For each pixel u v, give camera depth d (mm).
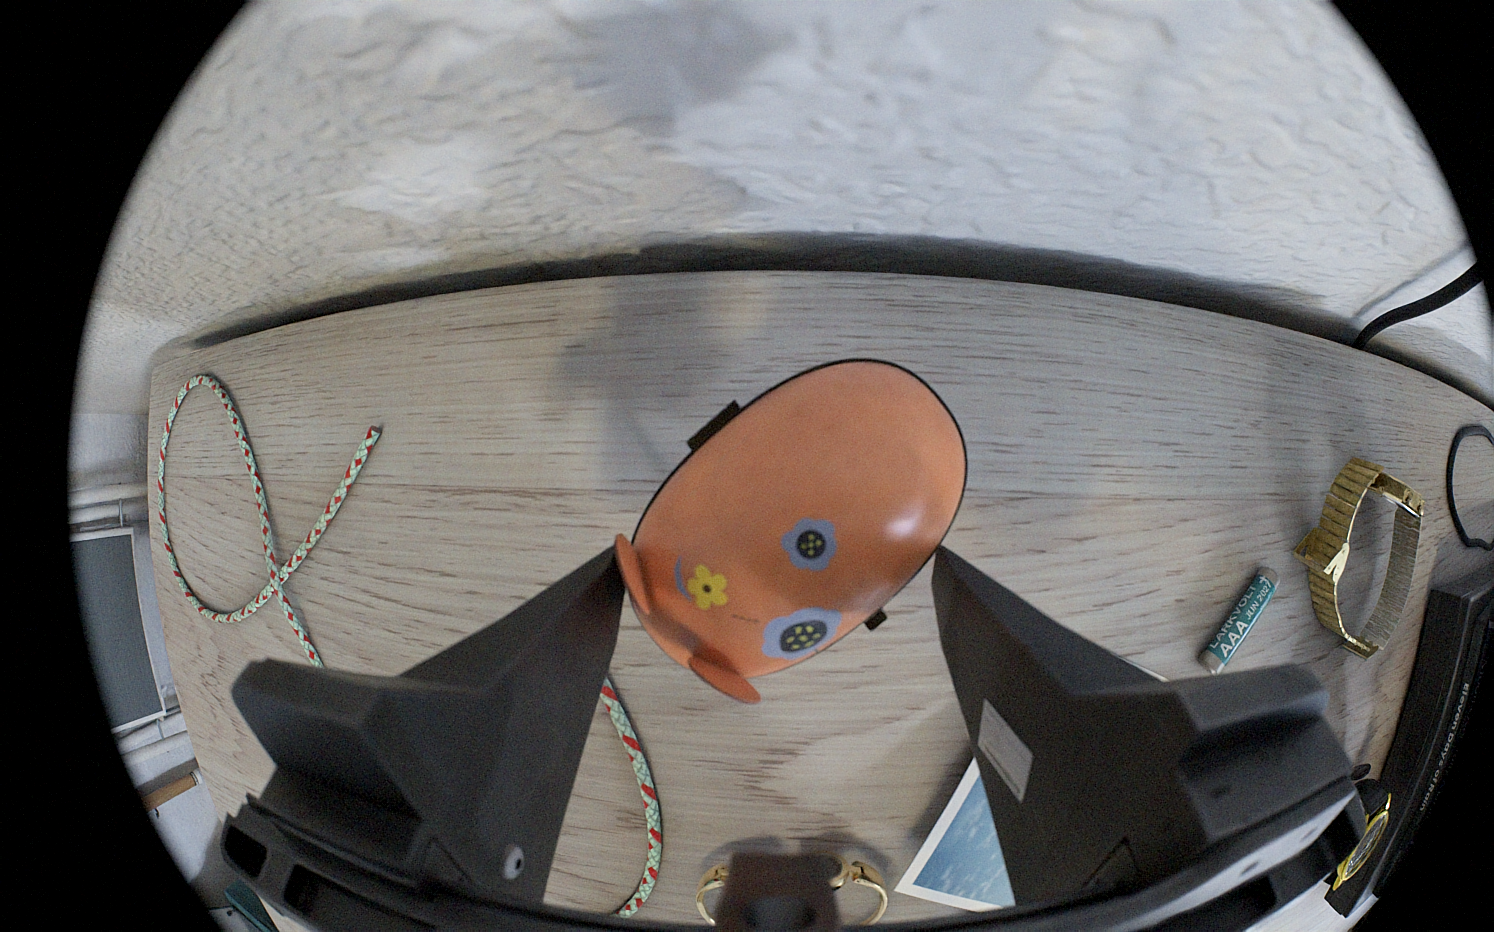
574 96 95
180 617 186
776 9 73
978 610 100
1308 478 164
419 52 68
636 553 114
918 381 118
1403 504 127
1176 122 86
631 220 165
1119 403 167
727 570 101
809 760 174
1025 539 169
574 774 96
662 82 94
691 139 118
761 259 205
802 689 173
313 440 177
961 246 182
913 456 104
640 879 178
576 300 172
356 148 94
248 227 111
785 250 195
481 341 173
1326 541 155
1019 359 168
